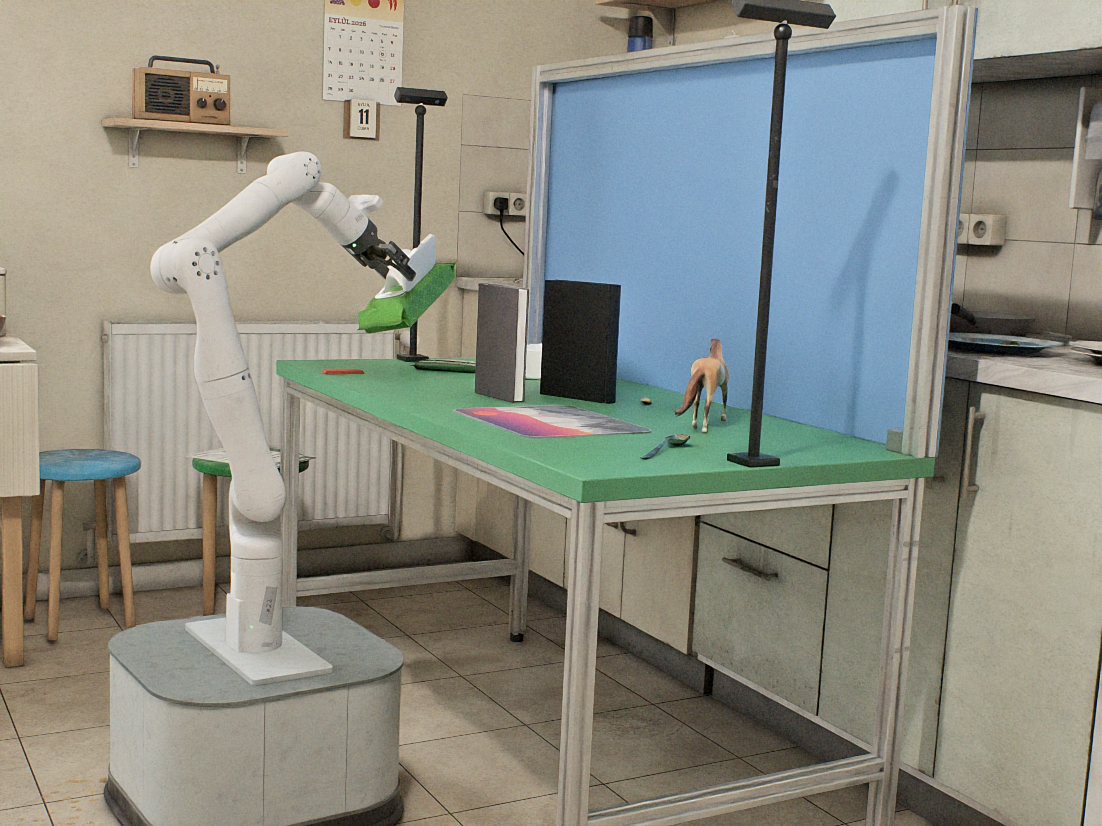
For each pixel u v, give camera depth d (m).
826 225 2.466
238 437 2.349
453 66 4.046
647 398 2.702
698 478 2.015
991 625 2.335
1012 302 3.014
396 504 4.077
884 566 2.563
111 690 2.449
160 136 3.667
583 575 1.954
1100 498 2.129
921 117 2.249
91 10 3.535
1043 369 2.205
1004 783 2.320
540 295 3.410
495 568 3.463
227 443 2.352
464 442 2.257
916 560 2.273
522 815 2.525
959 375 2.355
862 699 2.629
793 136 2.540
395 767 2.455
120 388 3.594
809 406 2.523
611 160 3.110
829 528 2.698
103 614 3.597
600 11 4.256
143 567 3.810
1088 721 2.163
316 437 3.886
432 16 3.990
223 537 3.922
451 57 4.038
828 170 2.456
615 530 3.426
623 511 1.980
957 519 2.402
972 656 2.375
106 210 3.628
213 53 3.701
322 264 3.942
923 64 2.242
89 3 3.530
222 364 2.318
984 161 3.072
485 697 3.121
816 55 2.475
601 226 3.158
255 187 2.427
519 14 4.124
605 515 1.956
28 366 3.021
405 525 4.198
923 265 2.202
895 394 2.323
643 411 2.604
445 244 4.120
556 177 3.338
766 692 2.926
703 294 2.809
